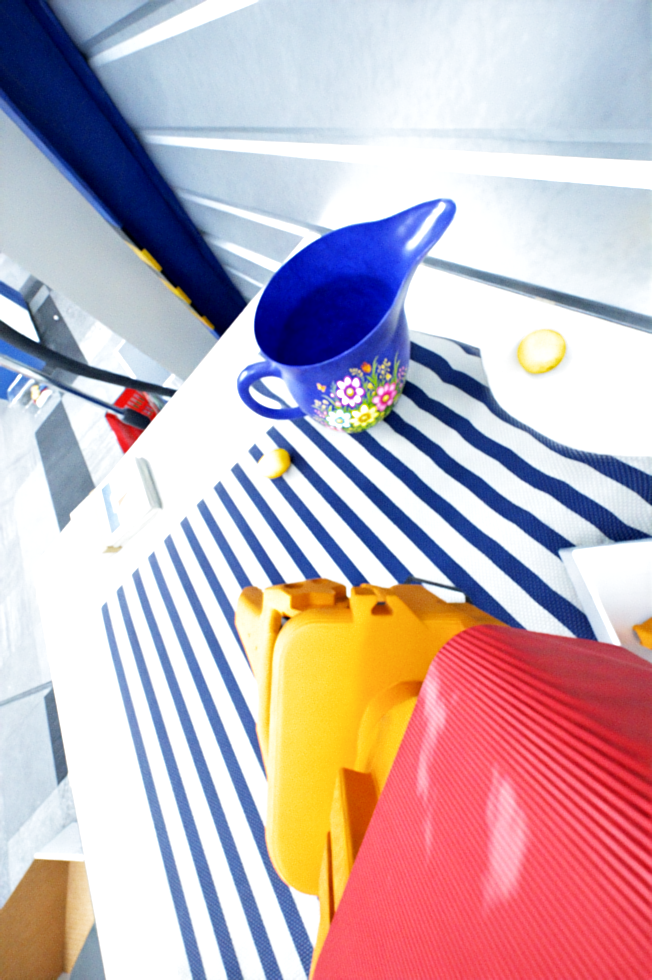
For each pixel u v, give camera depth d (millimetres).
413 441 213
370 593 51
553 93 132
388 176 221
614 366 177
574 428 176
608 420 170
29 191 579
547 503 169
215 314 869
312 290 170
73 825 1213
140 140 495
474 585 173
